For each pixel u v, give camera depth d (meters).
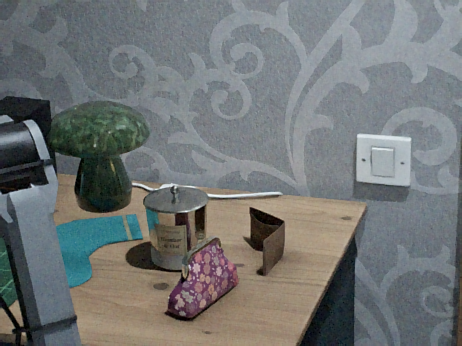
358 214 1.936
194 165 2.069
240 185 2.059
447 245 1.993
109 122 1.893
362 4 1.867
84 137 1.876
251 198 2.005
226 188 2.069
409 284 2.044
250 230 1.859
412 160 1.949
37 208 1.233
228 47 1.961
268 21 1.923
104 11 1.998
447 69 1.870
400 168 1.951
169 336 1.612
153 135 2.068
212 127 2.029
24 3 2.035
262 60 1.953
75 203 2.009
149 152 2.084
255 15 1.925
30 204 1.230
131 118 1.916
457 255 1.996
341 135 1.967
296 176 2.021
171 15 1.967
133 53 2.015
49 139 1.913
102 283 1.753
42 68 2.077
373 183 1.977
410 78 1.893
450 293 2.028
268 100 1.979
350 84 1.926
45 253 1.238
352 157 1.978
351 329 2.057
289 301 1.687
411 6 1.846
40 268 1.237
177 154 2.070
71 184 2.081
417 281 2.037
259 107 1.989
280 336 1.603
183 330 1.625
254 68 1.963
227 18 1.941
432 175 1.950
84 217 1.959
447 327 2.057
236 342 1.593
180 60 1.995
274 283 1.736
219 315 1.658
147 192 2.041
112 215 1.962
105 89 2.058
